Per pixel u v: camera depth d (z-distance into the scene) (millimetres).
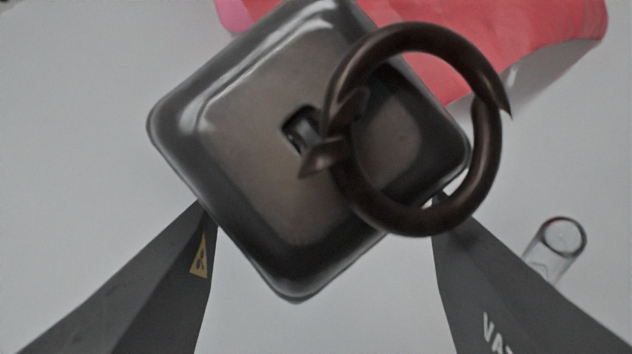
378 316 281
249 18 405
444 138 77
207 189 77
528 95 366
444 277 99
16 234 330
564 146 338
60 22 459
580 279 284
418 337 273
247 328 282
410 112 76
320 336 277
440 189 83
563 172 326
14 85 414
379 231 78
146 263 85
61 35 448
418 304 283
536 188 321
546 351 65
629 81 367
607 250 293
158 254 87
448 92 338
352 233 76
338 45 76
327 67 76
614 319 270
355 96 66
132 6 465
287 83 75
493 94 77
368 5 356
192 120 76
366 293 289
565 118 351
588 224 304
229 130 75
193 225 96
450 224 75
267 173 75
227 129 75
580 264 289
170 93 82
